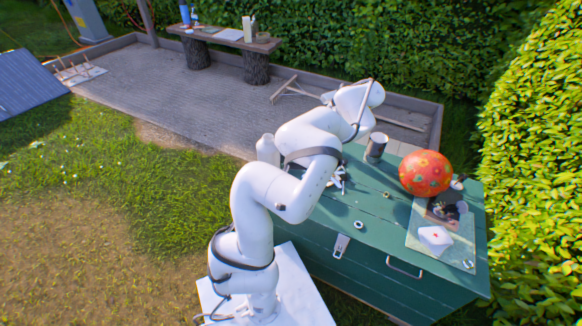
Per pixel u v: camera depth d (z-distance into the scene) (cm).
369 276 97.9
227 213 156.9
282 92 253.7
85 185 171.6
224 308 86.8
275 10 272.5
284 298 89.2
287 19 271.7
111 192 167.6
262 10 288.9
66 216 154.2
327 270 111.7
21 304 119.9
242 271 59.6
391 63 265.2
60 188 169.6
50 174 178.5
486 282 75.0
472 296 76.6
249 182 52.3
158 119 226.0
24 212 156.0
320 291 125.1
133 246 140.8
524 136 140.9
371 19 235.9
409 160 91.5
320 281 128.5
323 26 260.0
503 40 209.7
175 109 237.5
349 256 95.5
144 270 131.5
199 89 264.5
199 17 319.0
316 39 287.5
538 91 137.6
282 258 99.6
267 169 52.6
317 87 269.7
